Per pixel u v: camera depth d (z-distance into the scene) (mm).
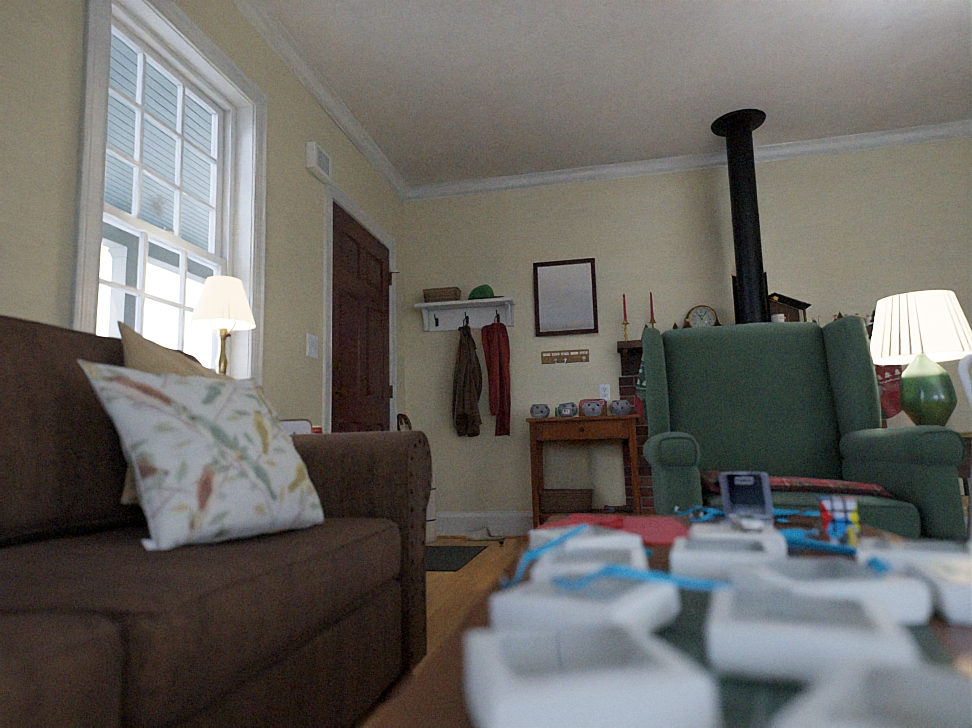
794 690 414
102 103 1949
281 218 2992
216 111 2736
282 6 2845
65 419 1231
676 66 3363
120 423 1172
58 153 1796
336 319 3539
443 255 4723
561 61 3286
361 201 4002
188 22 2381
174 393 1258
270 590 958
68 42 1858
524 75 3398
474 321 4588
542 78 3430
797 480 1878
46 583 841
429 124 3875
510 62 3282
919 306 2201
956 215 4064
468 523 4405
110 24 2005
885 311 2285
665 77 3459
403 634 1564
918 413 2224
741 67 3395
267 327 2814
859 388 2184
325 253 3416
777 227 4269
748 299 3748
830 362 2362
